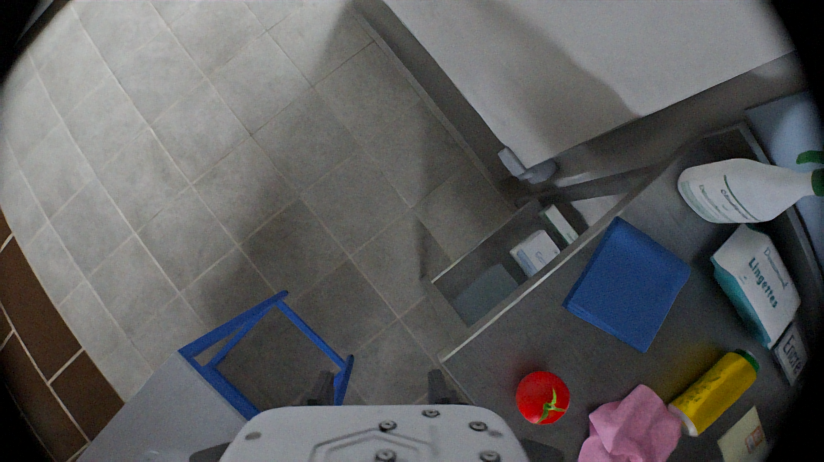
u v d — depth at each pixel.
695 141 0.558
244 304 1.391
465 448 0.113
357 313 1.407
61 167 1.363
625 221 0.537
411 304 1.416
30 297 1.352
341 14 1.414
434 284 1.189
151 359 1.374
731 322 0.556
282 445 0.114
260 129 1.398
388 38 1.329
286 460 0.106
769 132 0.456
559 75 0.686
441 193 1.423
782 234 0.512
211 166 1.391
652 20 0.439
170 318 1.379
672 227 0.553
